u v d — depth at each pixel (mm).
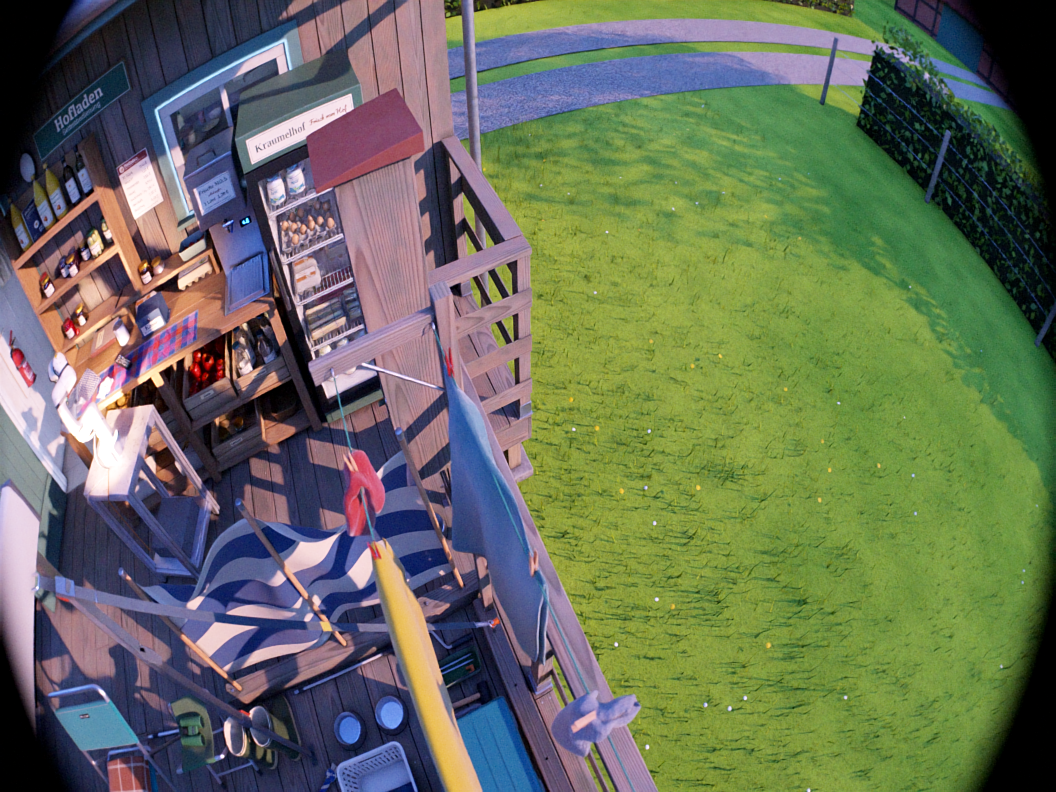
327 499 2788
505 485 954
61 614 2207
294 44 2099
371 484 968
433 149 2934
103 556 2488
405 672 759
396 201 1329
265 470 2884
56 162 1583
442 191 3149
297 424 2963
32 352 2592
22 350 2430
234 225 2326
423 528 2019
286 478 2857
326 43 2202
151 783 1453
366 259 1394
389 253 1421
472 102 2793
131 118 1794
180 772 1540
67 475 2807
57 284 1886
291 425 2960
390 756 1977
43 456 2464
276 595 1776
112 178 1898
